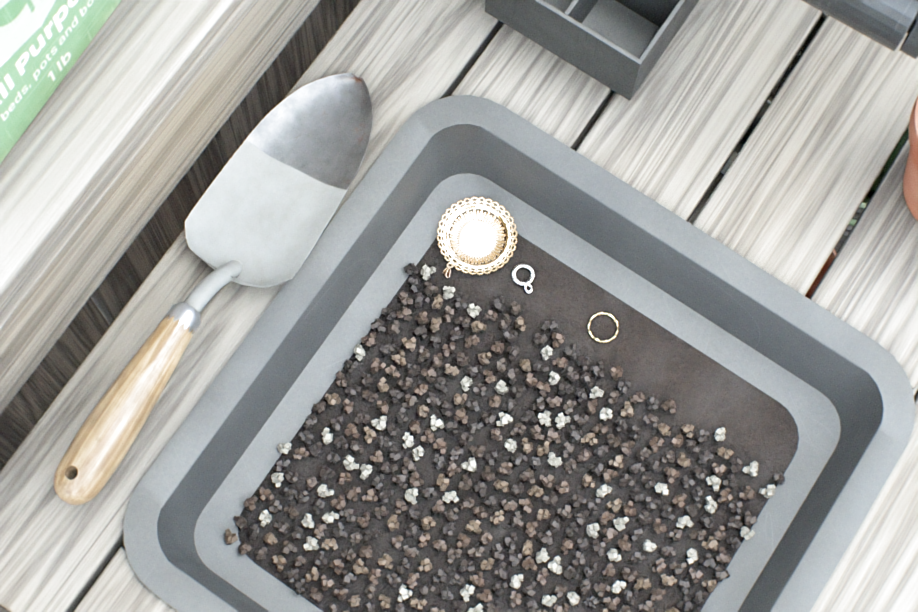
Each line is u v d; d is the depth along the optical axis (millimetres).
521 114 971
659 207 949
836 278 942
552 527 933
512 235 987
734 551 935
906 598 884
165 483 891
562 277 986
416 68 979
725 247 942
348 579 917
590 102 974
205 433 900
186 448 897
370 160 959
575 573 922
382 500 935
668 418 960
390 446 951
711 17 995
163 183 928
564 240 990
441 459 940
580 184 953
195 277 933
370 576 919
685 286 963
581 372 968
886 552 892
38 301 860
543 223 993
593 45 941
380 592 923
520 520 931
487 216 993
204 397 907
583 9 967
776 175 962
